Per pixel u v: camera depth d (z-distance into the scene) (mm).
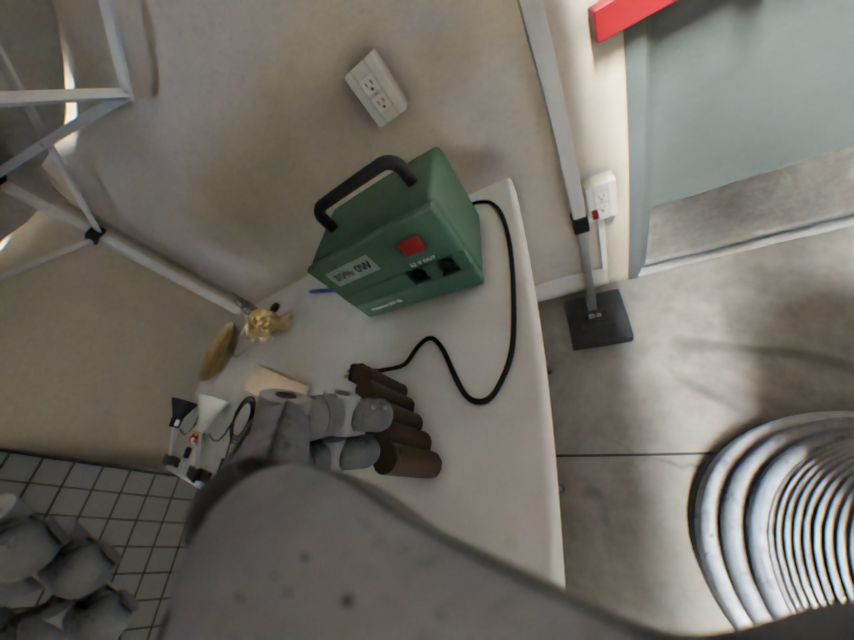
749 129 500
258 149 659
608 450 750
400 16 417
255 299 1355
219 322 1263
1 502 97
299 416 110
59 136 519
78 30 431
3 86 428
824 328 569
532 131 566
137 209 862
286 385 460
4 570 81
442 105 543
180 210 858
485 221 441
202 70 500
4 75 419
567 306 989
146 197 813
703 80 447
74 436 766
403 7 406
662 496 628
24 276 730
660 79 461
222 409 667
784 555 342
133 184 768
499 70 474
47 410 726
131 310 970
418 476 269
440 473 290
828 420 417
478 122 565
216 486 54
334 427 147
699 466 611
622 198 672
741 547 412
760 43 384
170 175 736
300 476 53
